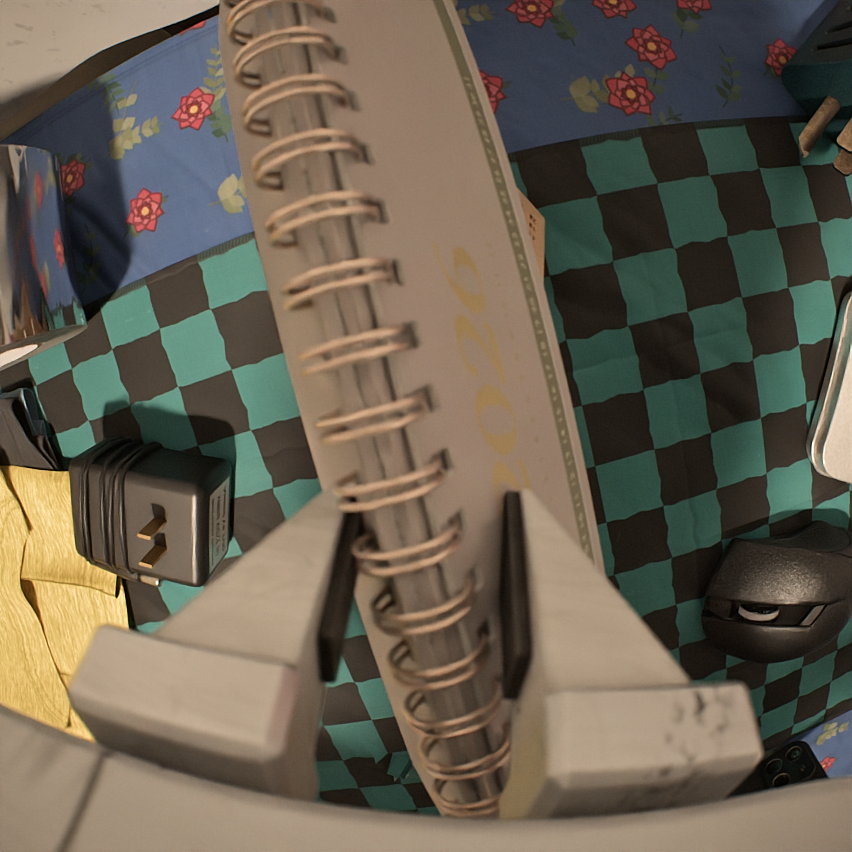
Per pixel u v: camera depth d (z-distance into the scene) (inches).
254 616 2.52
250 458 10.55
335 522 3.25
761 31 7.85
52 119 8.84
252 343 9.98
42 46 7.39
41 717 11.13
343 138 2.81
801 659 11.41
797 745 11.89
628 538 10.67
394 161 3.22
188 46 8.49
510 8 8.18
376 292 2.88
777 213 8.87
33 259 6.88
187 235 9.53
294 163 2.75
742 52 8.03
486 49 8.46
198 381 10.21
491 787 3.28
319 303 2.85
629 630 2.61
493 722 3.26
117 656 2.03
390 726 12.13
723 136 8.57
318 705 2.88
